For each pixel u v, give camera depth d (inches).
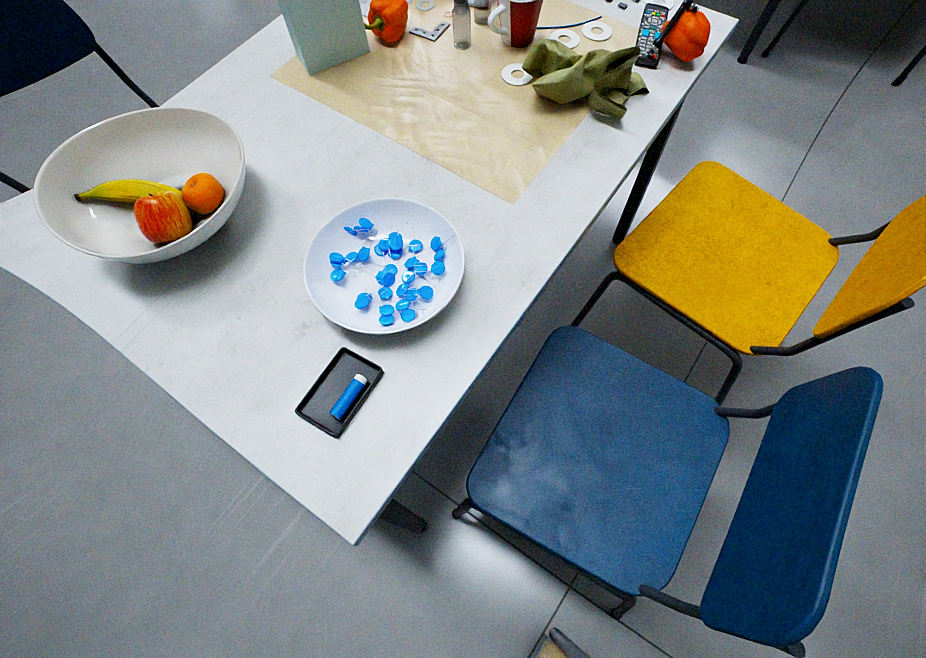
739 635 23.15
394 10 35.88
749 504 28.32
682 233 43.80
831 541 21.18
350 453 25.24
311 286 27.45
